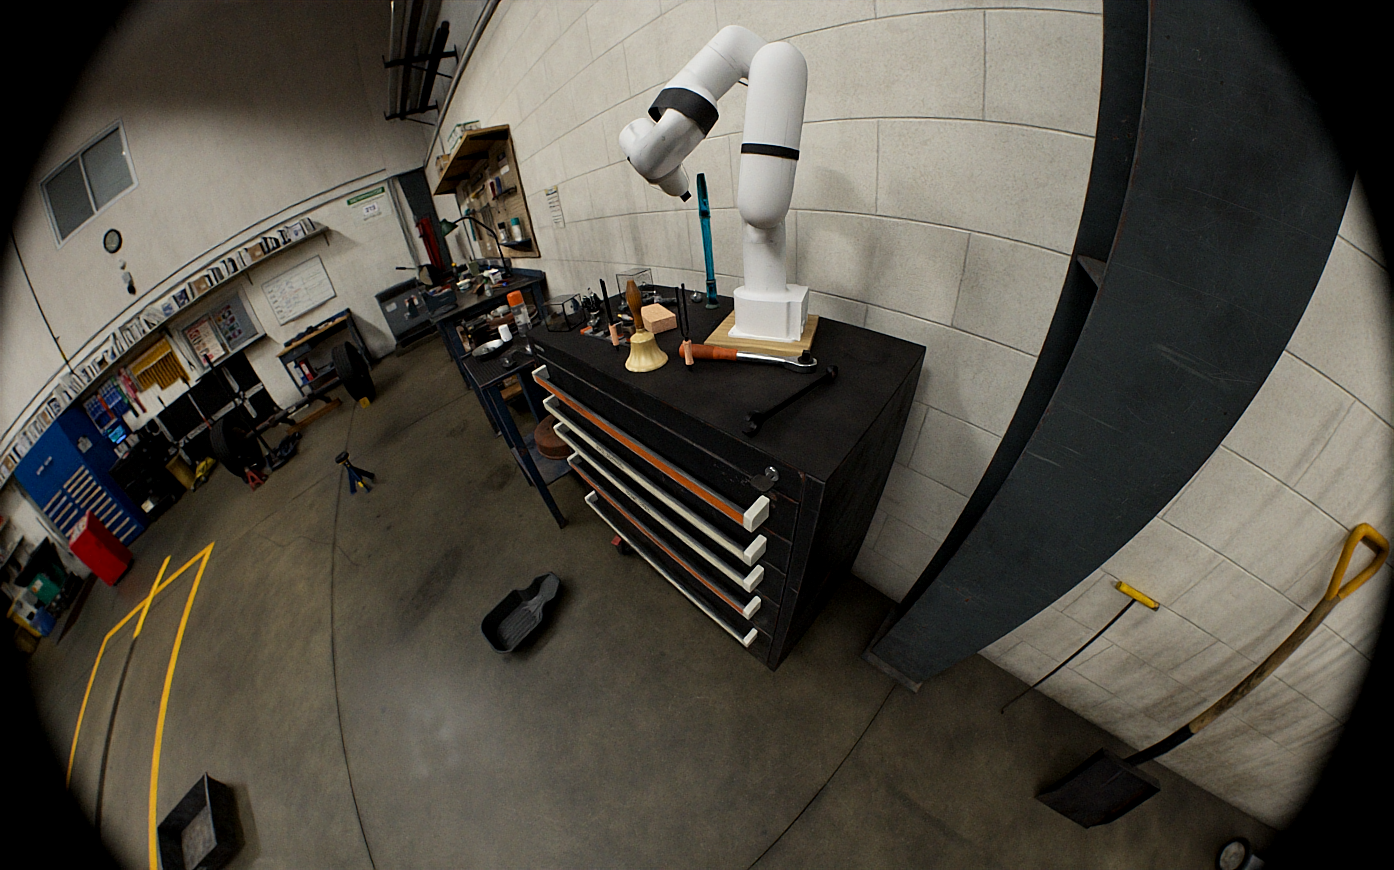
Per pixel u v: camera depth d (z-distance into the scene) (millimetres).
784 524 486
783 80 321
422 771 755
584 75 927
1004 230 446
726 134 747
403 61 1458
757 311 613
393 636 1168
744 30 341
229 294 2509
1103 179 259
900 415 625
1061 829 387
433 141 2741
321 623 1177
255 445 2535
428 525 1695
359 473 1992
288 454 2545
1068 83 230
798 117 355
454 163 1851
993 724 720
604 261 1490
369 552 1551
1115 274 180
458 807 682
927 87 396
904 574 1055
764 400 520
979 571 497
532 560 1485
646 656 1122
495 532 1629
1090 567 317
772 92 334
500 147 1642
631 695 1014
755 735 878
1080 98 231
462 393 2948
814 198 696
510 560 1490
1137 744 429
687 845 638
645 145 446
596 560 1465
